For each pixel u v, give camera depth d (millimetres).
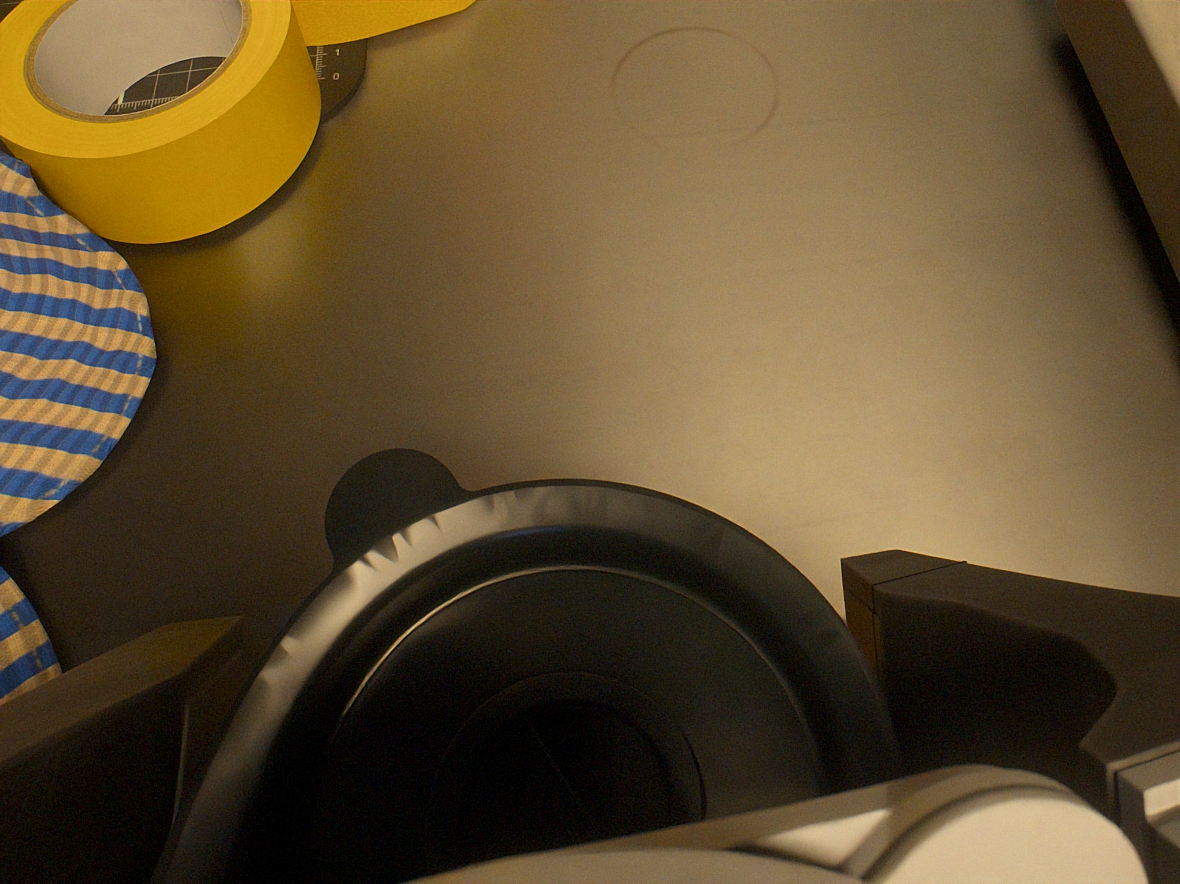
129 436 192
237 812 86
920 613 115
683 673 114
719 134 297
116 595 171
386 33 293
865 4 350
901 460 239
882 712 109
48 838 76
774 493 226
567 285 251
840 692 111
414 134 271
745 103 308
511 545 116
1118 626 99
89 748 79
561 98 293
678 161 287
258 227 237
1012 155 317
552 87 295
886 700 117
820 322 261
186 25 255
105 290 204
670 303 255
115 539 178
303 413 208
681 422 233
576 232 263
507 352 234
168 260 223
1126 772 67
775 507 224
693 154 290
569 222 264
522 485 118
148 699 84
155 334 210
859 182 296
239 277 226
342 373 218
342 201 250
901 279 276
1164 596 107
